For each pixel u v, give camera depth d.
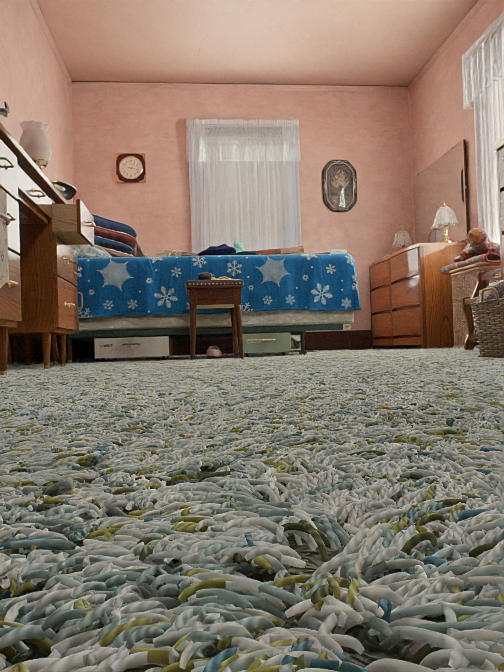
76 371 2.078
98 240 4.230
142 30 4.674
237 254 3.740
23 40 3.940
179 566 0.180
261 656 0.127
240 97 5.668
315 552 0.211
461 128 4.769
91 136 5.514
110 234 4.265
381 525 0.207
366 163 5.789
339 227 5.750
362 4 4.416
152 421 0.560
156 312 3.545
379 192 5.798
